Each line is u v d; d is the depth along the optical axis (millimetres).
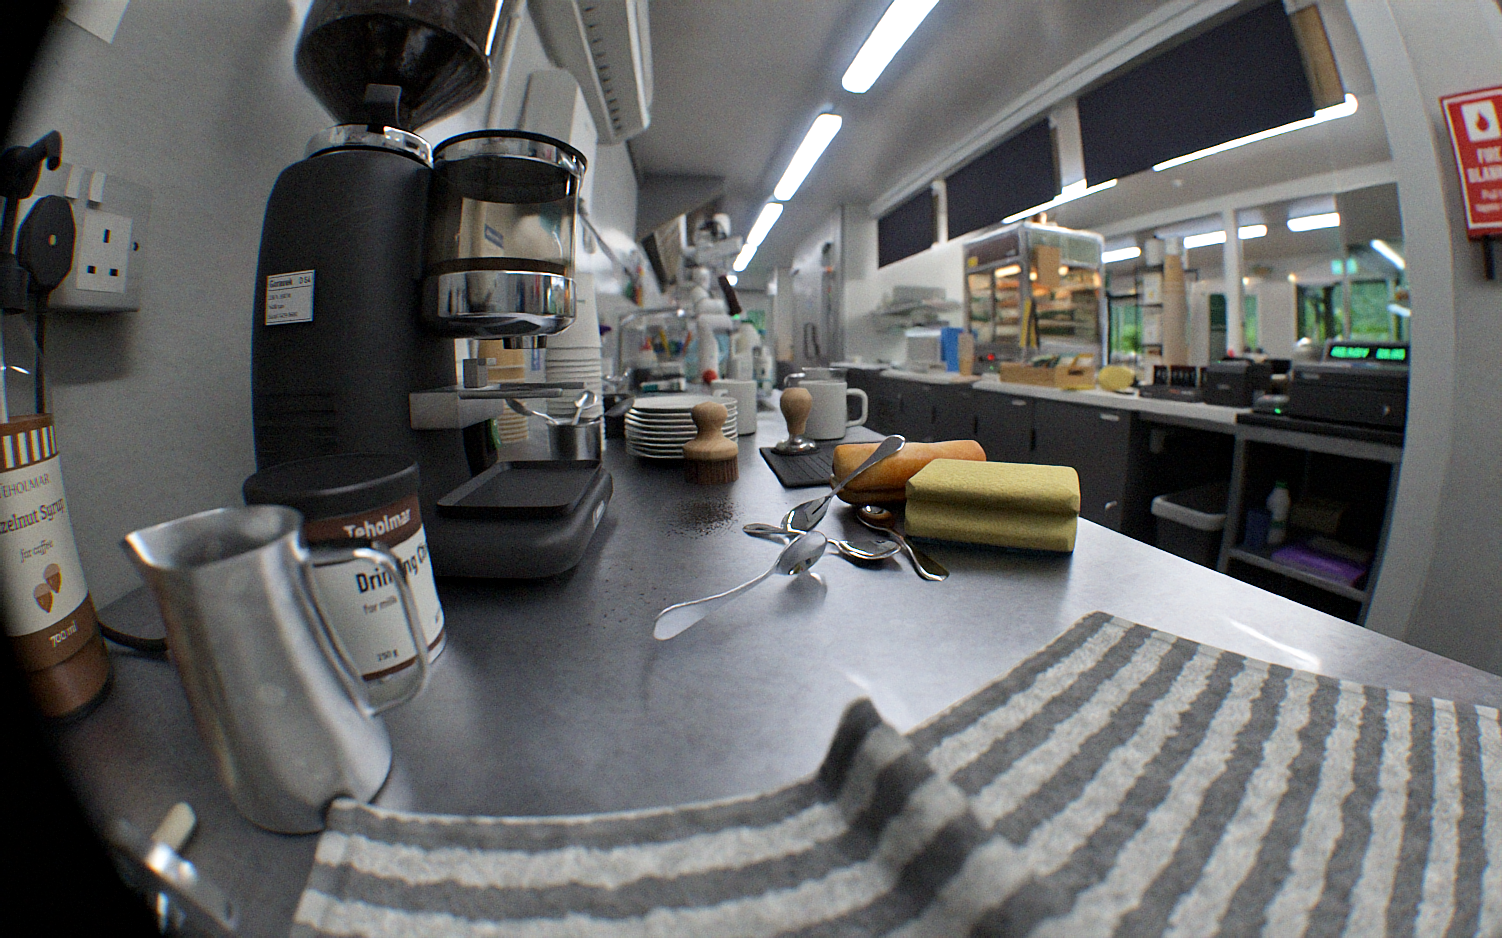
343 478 150
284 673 69
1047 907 62
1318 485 1215
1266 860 68
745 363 1671
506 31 757
